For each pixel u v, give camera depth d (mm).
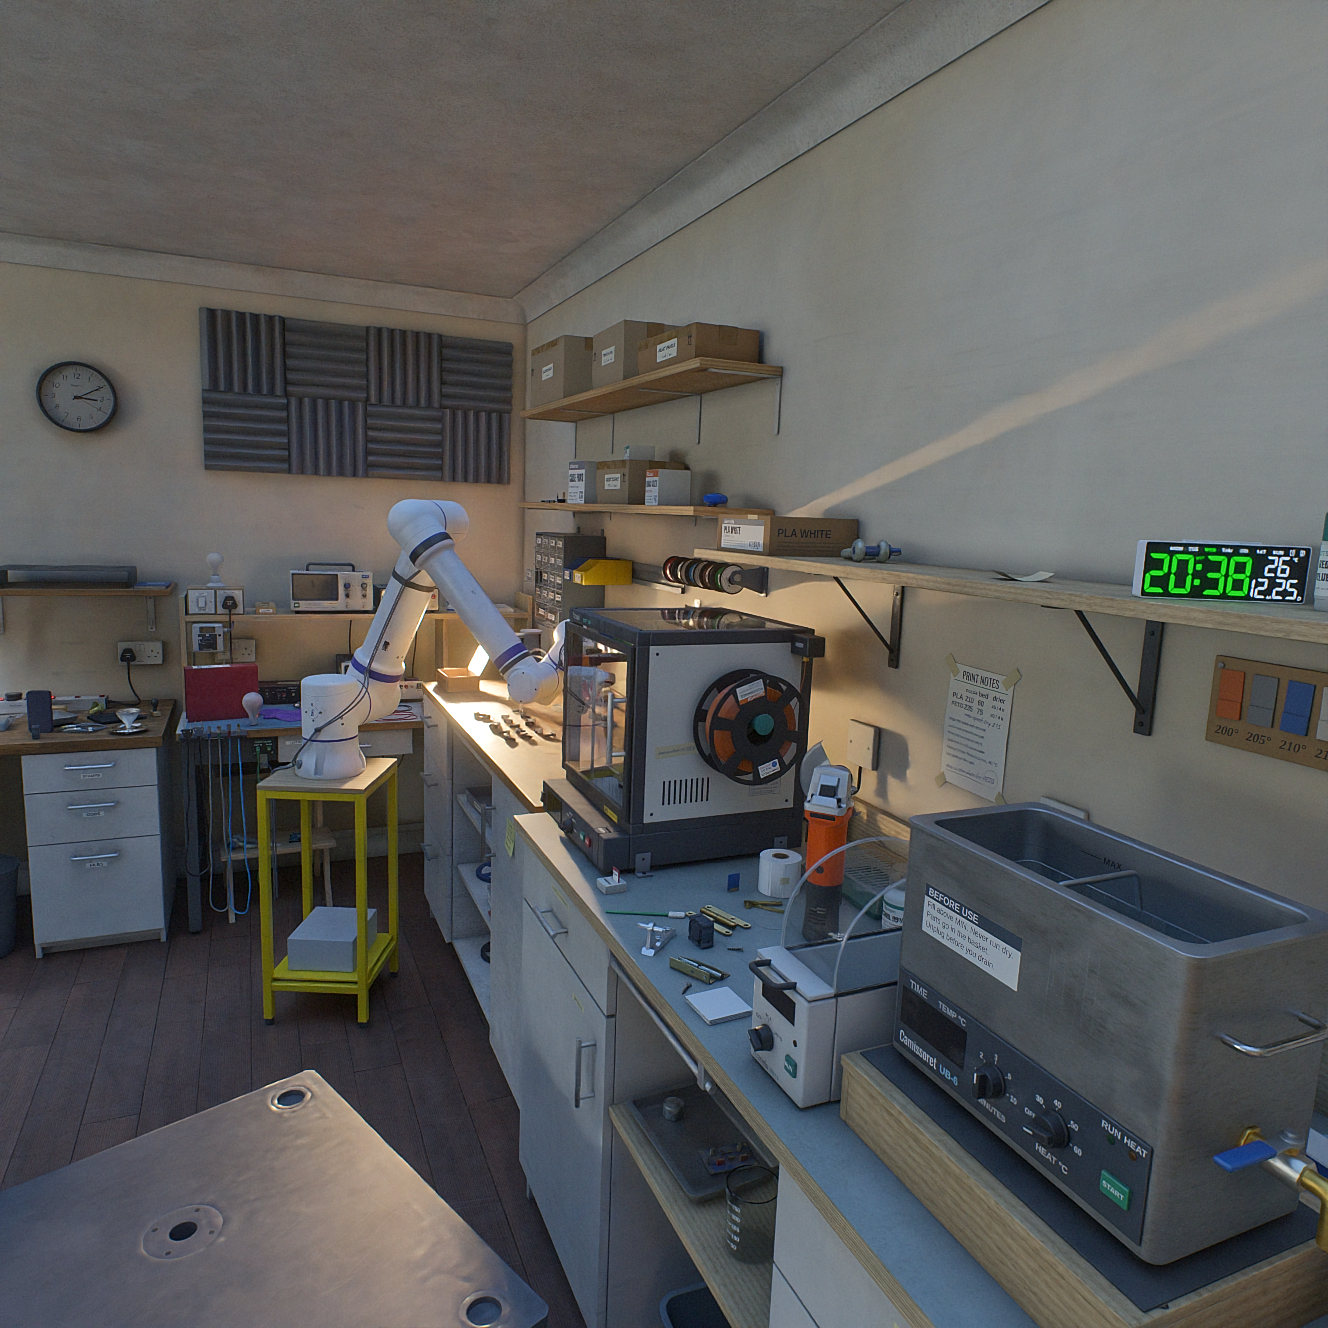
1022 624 1480
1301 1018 734
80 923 3129
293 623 3838
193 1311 1186
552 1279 1898
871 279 1810
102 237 3215
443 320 3888
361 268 3504
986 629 1553
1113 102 1299
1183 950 684
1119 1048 734
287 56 1840
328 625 3895
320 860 4019
